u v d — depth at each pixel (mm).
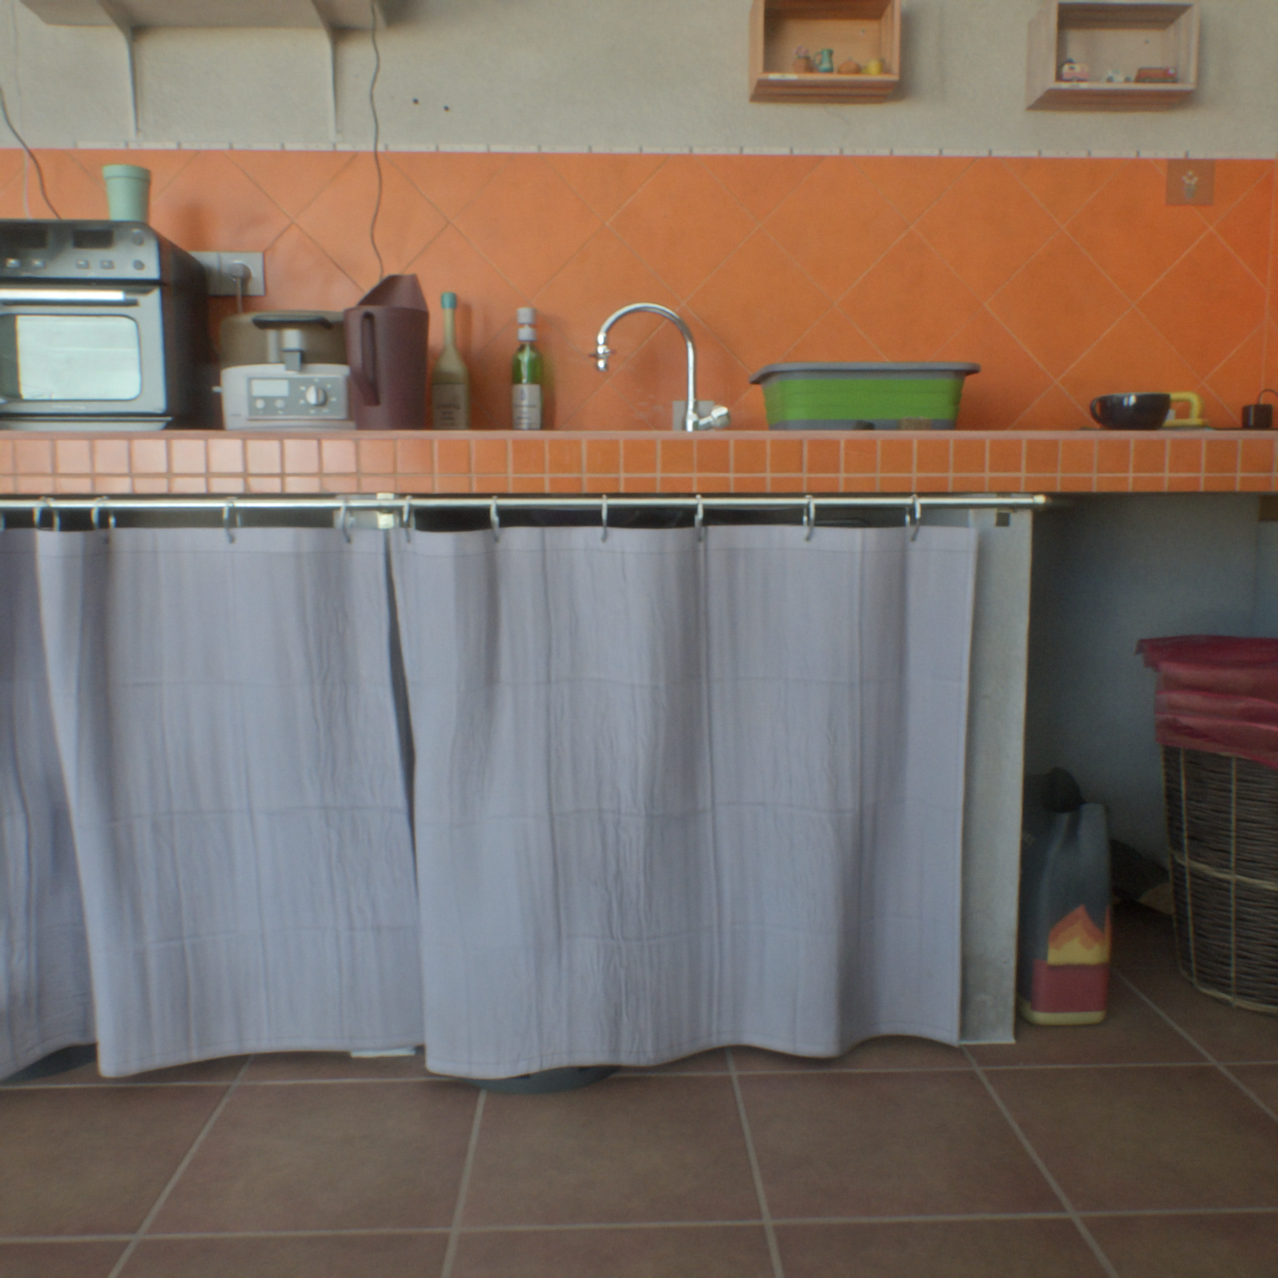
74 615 1583
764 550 1692
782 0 2240
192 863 1691
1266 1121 1588
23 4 2181
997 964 1805
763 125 2348
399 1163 1491
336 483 1668
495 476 1676
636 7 2313
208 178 2312
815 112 2349
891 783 1743
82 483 1655
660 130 2342
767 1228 1357
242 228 2325
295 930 1712
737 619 1704
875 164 2355
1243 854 1877
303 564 1614
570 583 1676
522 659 1649
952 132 2363
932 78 2349
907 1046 1809
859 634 1669
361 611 1661
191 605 1662
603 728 1654
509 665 1649
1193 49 2236
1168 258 2399
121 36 2284
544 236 2348
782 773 1714
